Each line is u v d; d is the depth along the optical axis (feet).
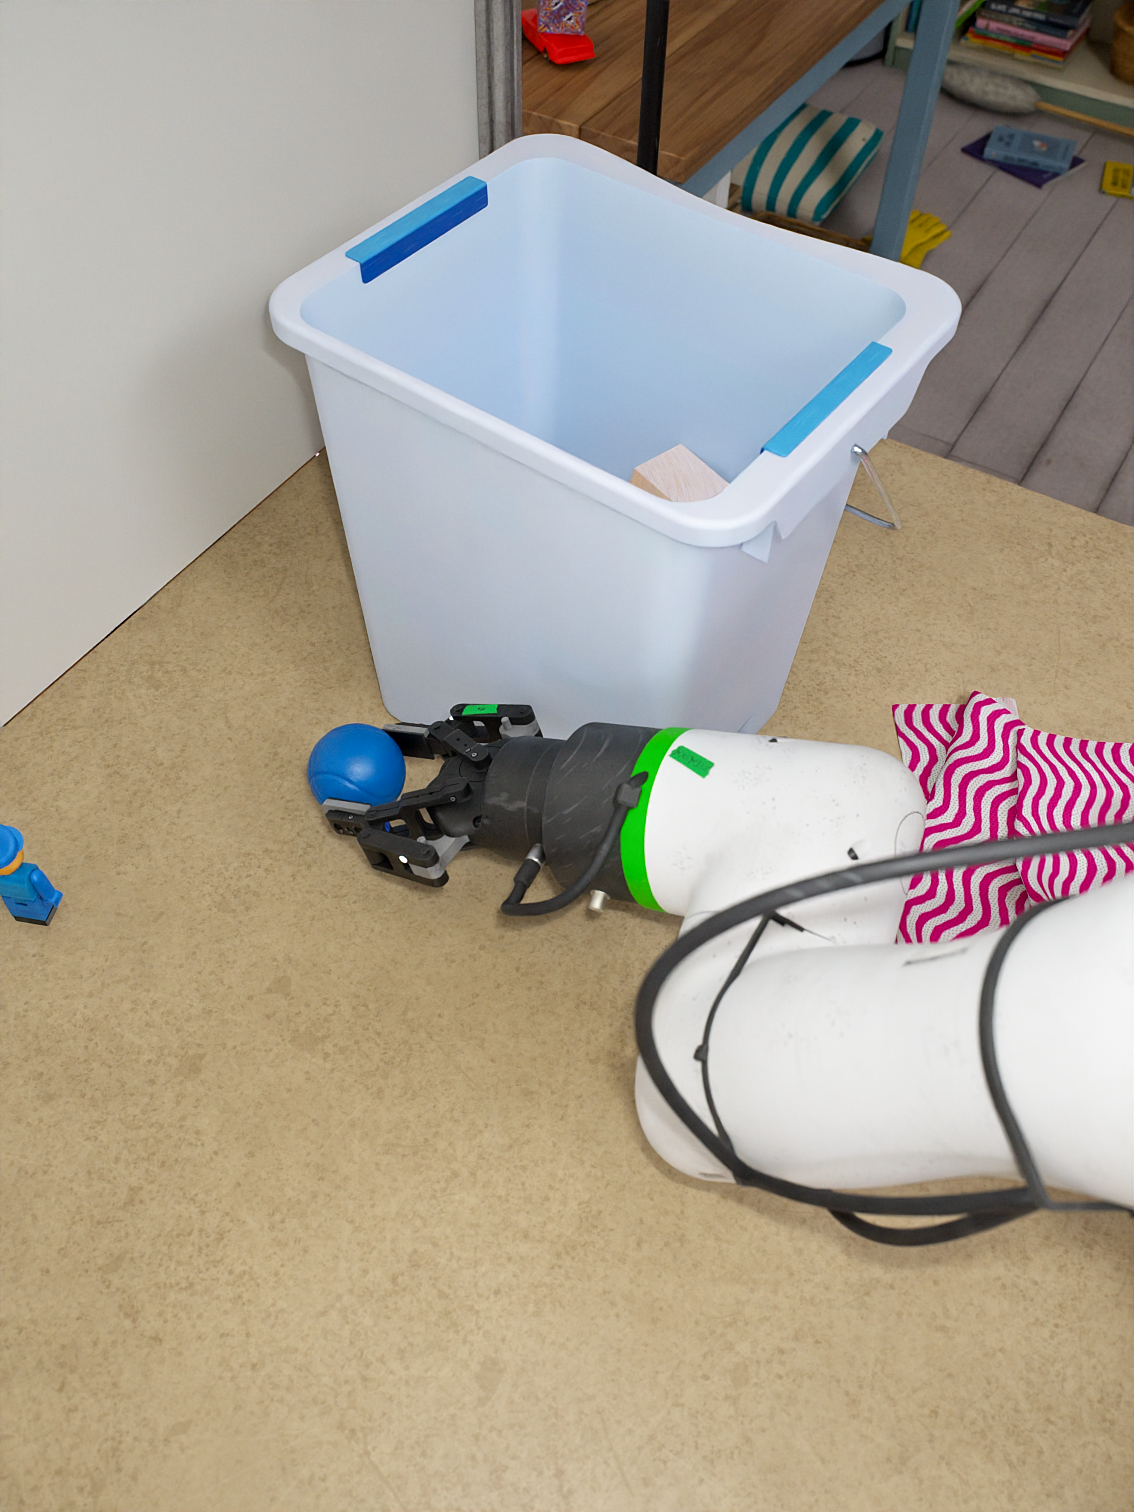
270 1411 2.282
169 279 3.086
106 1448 2.241
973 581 3.626
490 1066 2.695
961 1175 1.621
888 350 2.390
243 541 3.663
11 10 2.445
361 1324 2.375
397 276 2.653
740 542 2.138
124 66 2.720
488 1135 2.602
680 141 5.300
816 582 2.953
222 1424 2.268
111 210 2.849
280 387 3.623
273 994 2.787
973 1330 2.391
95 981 2.797
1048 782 3.130
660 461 3.014
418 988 2.803
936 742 3.256
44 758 3.170
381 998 2.786
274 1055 2.699
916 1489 2.228
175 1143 2.578
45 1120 2.602
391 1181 2.540
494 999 2.791
